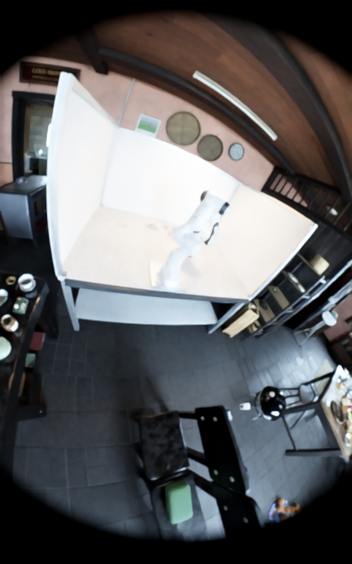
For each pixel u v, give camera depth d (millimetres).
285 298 1874
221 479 326
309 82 322
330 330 3263
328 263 1378
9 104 643
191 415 697
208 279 1377
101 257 1017
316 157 1007
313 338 3053
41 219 1641
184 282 1202
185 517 240
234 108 1059
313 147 896
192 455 568
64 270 794
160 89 1129
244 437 1001
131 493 446
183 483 399
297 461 782
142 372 1264
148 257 1248
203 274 1404
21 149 1174
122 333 1482
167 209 1899
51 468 384
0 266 1200
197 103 1266
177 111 1388
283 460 803
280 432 1084
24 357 482
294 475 648
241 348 1957
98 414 831
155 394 1147
